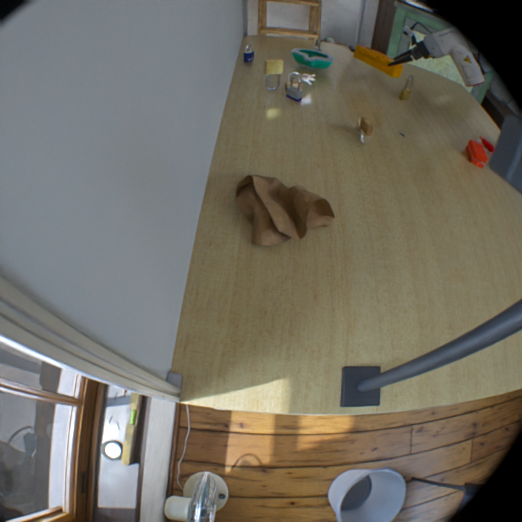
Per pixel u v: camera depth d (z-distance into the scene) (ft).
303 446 3.574
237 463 3.516
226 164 1.947
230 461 3.535
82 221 0.544
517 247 1.555
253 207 1.701
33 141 0.355
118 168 0.668
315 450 3.529
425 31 3.441
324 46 3.176
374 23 4.474
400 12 3.279
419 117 2.309
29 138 0.344
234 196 1.808
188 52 1.050
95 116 0.515
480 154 1.869
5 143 0.296
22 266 0.378
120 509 2.024
